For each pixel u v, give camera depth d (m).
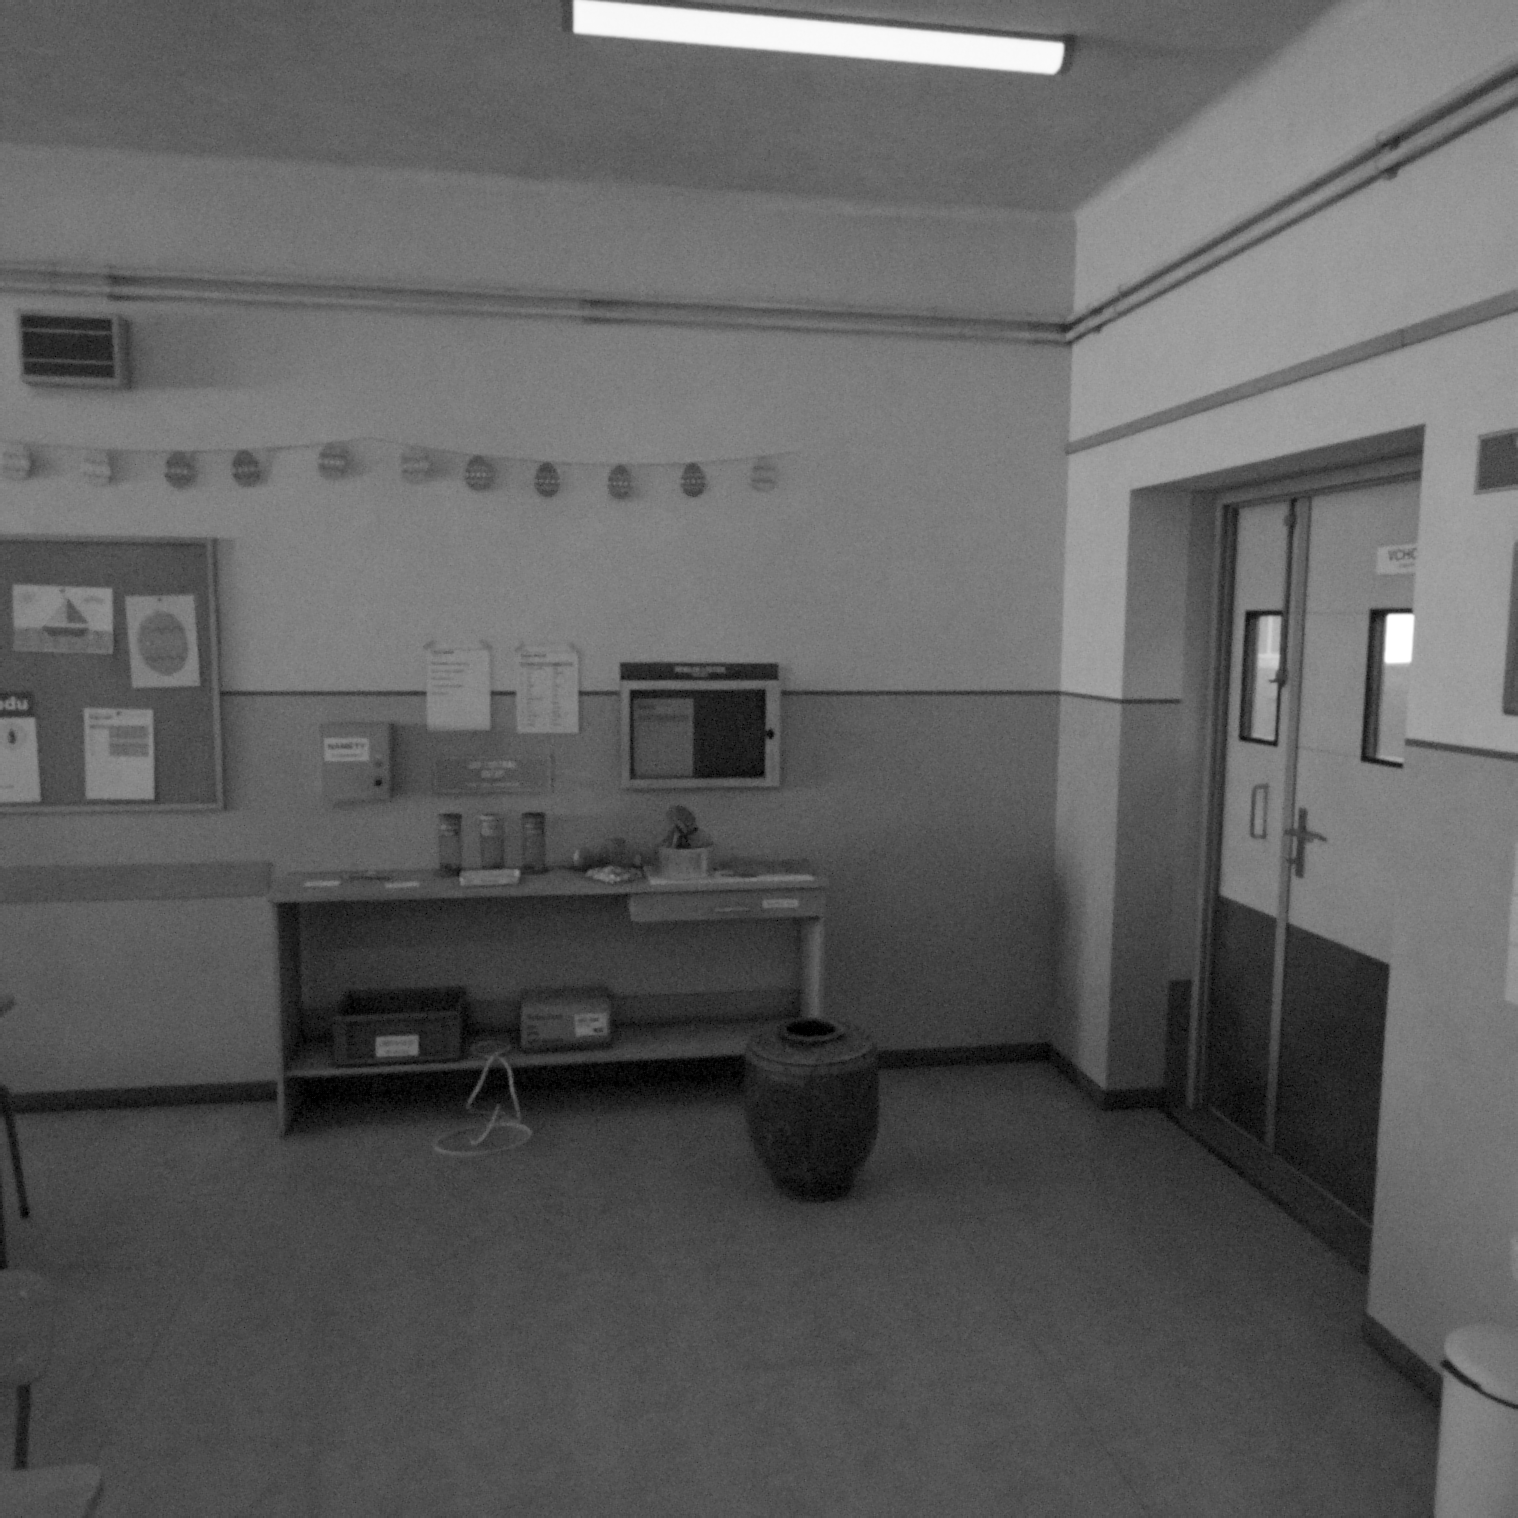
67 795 4.074
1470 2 2.535
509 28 3.062
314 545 4.125
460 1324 2.940
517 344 4.162
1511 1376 2.142
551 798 4.346
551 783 4.340
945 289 4.378
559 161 3.945
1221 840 4.178
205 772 4.137
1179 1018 4.285
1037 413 4.482
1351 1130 3.507
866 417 4.382
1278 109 3.204
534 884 4.064
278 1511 2.319
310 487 4.104
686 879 4.128
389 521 4.156
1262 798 3.934
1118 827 4.169
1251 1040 4.007
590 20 2.893
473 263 4.111
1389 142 2.746
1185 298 3.681
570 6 2.871
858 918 4.579
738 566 4.365
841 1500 2.361
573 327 4.186
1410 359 2.722
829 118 3.590
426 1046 4.052
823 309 4.265
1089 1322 2.971
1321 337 3.034
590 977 4.438
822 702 4.468
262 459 4.070
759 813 4.474
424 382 4.127
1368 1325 2.883
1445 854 2.629
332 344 4.067
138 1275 3.146
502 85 3.388
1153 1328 2.948
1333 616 3.568
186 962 4.203
